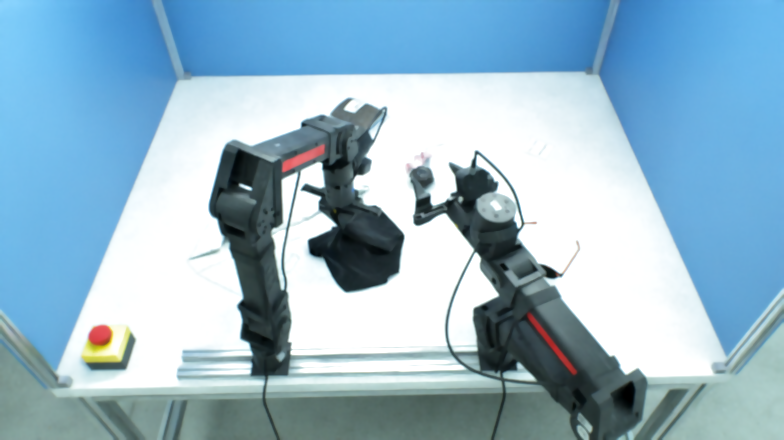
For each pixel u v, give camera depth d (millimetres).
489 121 1632
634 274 1266
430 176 1408
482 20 1668
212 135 1589
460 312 1199
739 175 1076
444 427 1794
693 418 1814
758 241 1024
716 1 1142
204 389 1098
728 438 1772
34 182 1050
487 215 887
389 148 1553
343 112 1608
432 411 1829
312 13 1641
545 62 1775
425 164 1509
